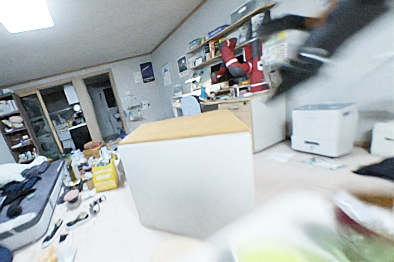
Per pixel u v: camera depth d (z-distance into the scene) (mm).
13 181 2313
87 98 3729
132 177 1067
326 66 189
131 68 3919
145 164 966
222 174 742
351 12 181
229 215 799
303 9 1381
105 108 5518
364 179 1025
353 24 184
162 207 1023
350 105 1166
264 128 1671
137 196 1111
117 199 1630
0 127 3093
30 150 3557
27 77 3123
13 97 3058
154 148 889
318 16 202
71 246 1200
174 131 928
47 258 1106
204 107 2791
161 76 3901
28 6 1308
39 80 3392
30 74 3011
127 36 2623
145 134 1070
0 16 1324
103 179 1801
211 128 780
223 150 701
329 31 198
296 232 268
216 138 698
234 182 727
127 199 1578
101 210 1528
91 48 2668
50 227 1470
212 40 2240
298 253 208
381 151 1162
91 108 3795
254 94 1598
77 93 3642
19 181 2450
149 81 4110
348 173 1106
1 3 1203
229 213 795
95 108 5419
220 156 717
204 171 783
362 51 1177
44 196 1680
